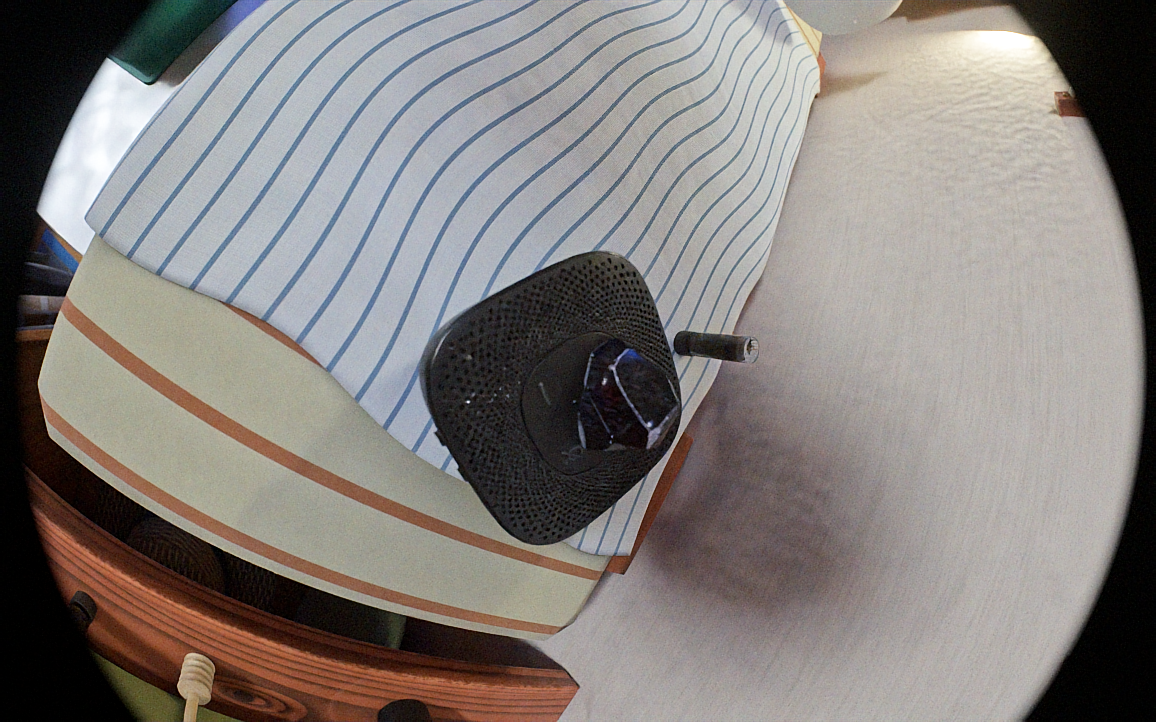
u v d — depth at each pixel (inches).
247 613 6.13
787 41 13.78
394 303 6.74
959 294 8.66
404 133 6.34
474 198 7.31
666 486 13.32
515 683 9.81
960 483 6.78
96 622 3.22
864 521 8.30
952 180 9.97
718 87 11.02
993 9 8.99
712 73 10.82
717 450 13.02
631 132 9.22
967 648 4.72
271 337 5.59
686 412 11.30
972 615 5.05
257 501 5.58
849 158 14.57
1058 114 6.05
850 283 12.04
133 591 4.06
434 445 7.42
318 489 6.24
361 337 6.45
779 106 13.24
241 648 5.46
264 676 5.70
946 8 12.29
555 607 9.57
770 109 12.86
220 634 5.21
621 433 6.53
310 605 16.50
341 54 5.31
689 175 10.52
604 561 10.33
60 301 10.46
